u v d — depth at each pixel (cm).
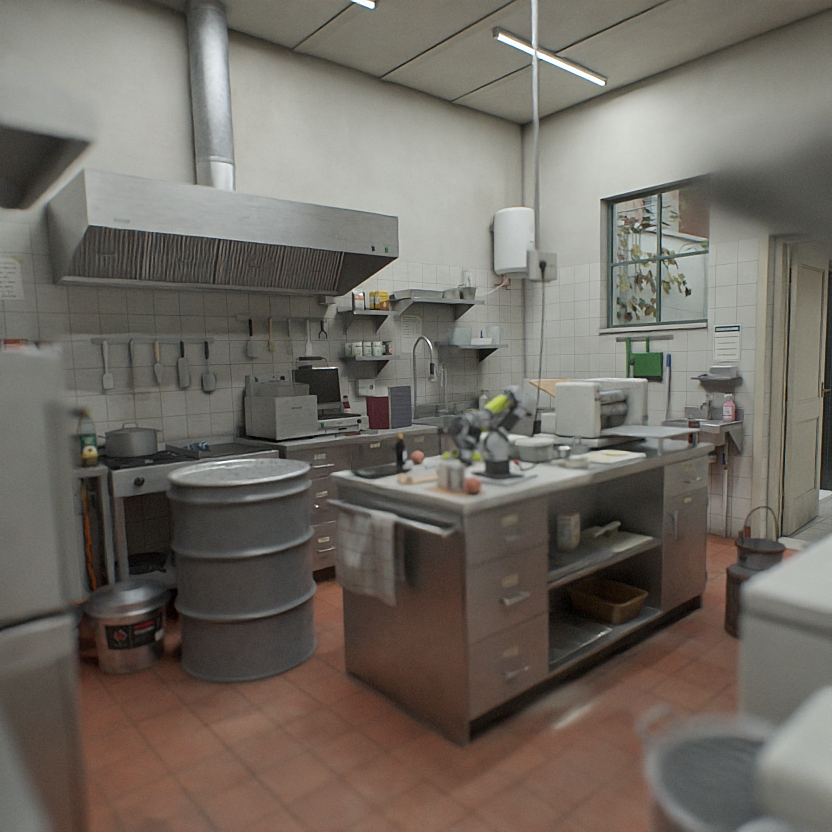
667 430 315.5
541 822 186.0
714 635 304.6
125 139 357.6
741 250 440.0
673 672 270.6
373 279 474.8
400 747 223.8
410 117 487.9
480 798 196.8
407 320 498.4
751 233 37.2
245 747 226.4
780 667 130.5
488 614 223.7
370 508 253.8
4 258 323.9
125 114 356.8
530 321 583.8
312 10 374.8
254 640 272.7
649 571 308.5
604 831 181.8
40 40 328.3
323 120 438.9
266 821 189.5
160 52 366.8
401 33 404.2
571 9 381.7
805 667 126.9
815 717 99.6
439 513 222.6
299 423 384.4
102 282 347.1
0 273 323.2
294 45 415.6
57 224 321.7
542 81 481.1
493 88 488.3
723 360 455.6
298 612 285.7
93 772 214.8
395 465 275.2
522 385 593.3
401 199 487.2
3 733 83.8
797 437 464.6
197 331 391.0
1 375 122.0
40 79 118.8
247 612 270.4
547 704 248.4
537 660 243.8
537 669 244.1
